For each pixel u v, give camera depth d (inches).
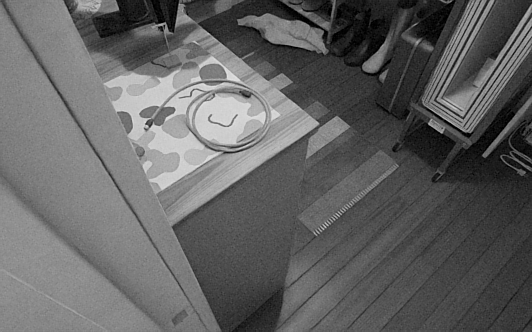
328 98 78.03
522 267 55.89
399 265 56.23
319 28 93.14
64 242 7.83
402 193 63.88
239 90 26.45
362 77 81.94
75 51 5.98
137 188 9.29
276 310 52.41
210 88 27.13
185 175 22.51
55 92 6.02
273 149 23.79
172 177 22.41
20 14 5.12
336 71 83.21
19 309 8.95
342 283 54.63
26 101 5.77
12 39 5.08
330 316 51.89
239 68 28.62
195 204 21.40
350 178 65.53
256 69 83.45
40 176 6.86
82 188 7.76
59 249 7.82
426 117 59.43
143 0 31.32
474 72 59.97
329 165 67.26
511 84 46.64
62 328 10.85
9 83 5.43
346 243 58.42
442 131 58.32
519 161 67.55
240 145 23.79
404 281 54.74
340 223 60.53
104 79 27.96
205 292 32.95
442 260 56.64
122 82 27.59
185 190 21.97
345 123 73.41
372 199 63.21
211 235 25.95
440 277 55.07
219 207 23.98
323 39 89.87
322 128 72.66
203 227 24.30
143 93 26.86
